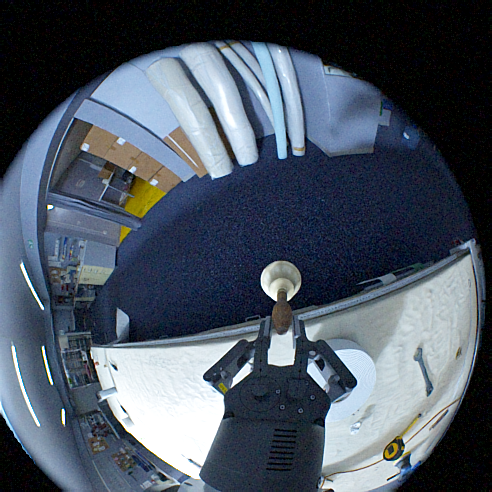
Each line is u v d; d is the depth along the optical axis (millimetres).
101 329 3465
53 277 2105
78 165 1245
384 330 203
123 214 1817
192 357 454
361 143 455
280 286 224
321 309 332
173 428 538
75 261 2203
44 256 1346
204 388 432
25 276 737
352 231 819
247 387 97
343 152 677
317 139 741
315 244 980
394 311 190
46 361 1603
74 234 1645
